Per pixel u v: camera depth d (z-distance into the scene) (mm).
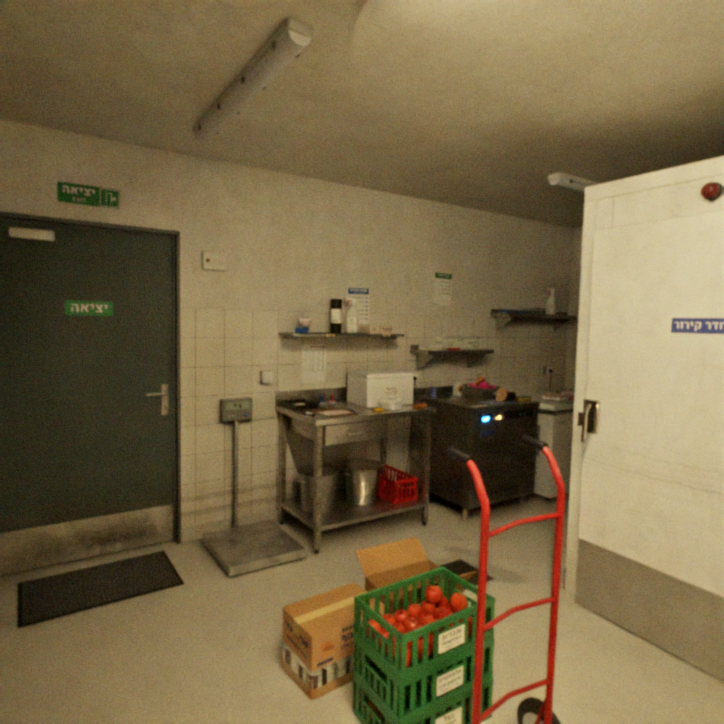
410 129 2816
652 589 2459
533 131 2807
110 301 3191
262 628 2539
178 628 2524
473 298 4822
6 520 2975
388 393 3847
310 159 3382
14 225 2896
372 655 1871
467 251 4738
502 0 1674
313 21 1815
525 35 1874
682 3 1670
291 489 3916
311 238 3858
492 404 4007
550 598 1682
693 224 2275
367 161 3398
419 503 3826
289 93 2398
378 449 4340
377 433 3524
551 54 2003
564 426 4436
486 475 3956
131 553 3310
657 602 2440
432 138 2947
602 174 3578
